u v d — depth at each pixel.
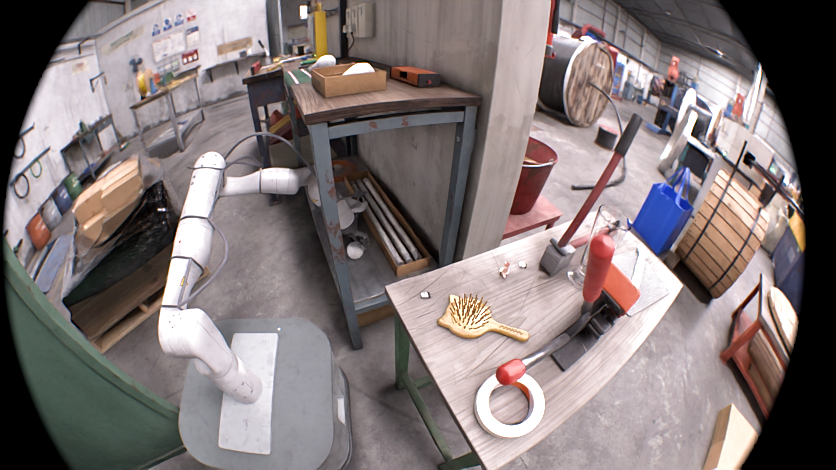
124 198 0.923
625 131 0.420
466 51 0.536
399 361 0.745
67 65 1.306
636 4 6.695
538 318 0.512
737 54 3.777
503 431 0.343
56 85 1.207
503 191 0.739
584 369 0.423
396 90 0.558
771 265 1.350
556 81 2.976
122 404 0.367
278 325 0.766
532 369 0.434
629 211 1.822
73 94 1.758
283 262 1.356
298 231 1.529
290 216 1.628
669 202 1.286
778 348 0.368
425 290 0.563
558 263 0.558
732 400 0.585
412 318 0.515
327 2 1.423
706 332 0.954
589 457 0.670
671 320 1.061
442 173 0.828
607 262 0.247
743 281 1.211
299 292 1.226
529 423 0.348
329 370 0.678
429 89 0.576
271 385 0.621
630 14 8.550
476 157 0.653
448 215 0.785
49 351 0.185
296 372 0.666
